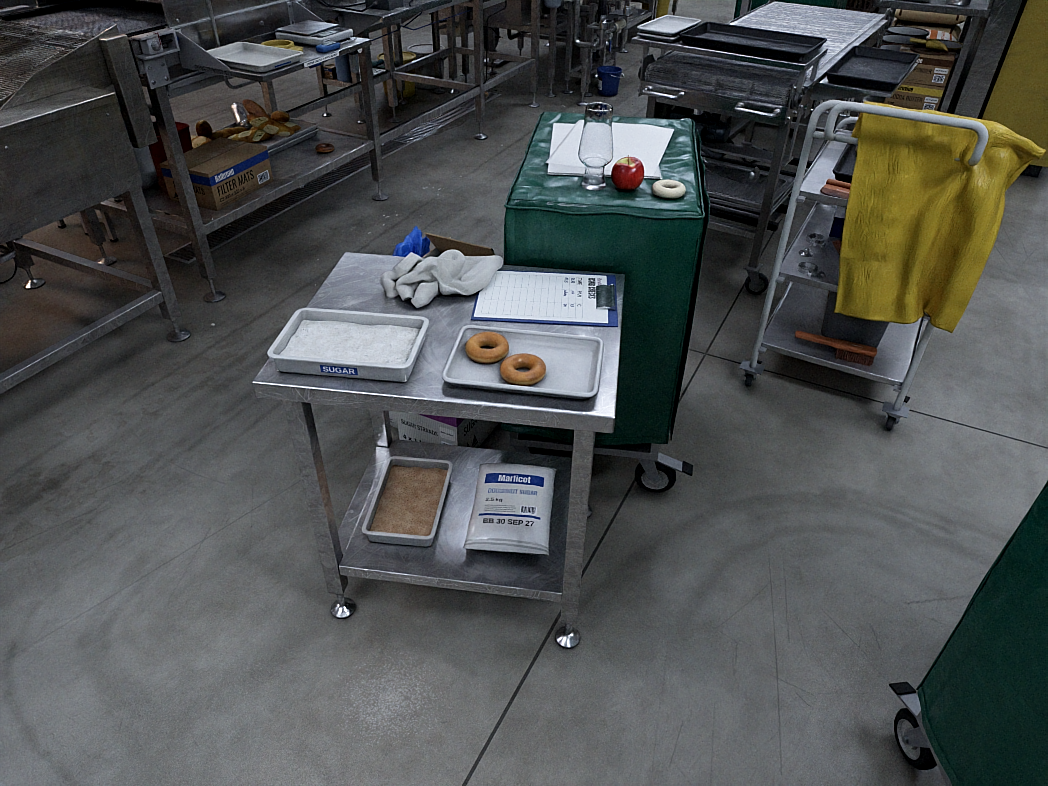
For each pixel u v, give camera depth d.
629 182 1.756
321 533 1.735
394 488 1.985
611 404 1.388
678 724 1.710
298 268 3.393
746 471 2.377
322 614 1.931
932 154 2.020
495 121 5.060
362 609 1.945
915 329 2.723
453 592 1.992
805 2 4.405
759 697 1.765
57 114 2.235
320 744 1.662
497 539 1.804
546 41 6.878
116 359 2.813
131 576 2.019
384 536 1.842
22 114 2.191
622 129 2.125
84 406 2.589
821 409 2.633
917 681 1.804
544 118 2.209
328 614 1.932
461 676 1.798
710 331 3.023
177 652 1.838
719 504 2.261
